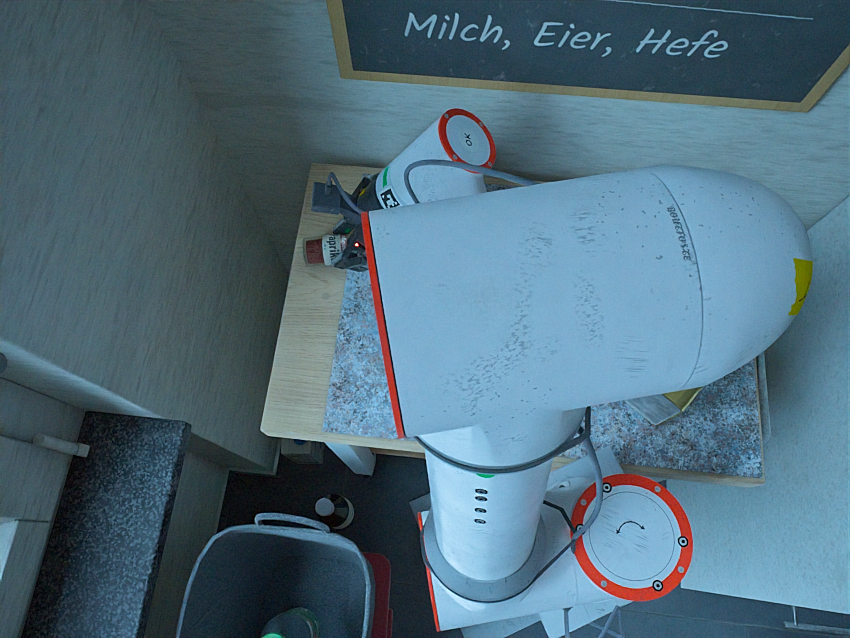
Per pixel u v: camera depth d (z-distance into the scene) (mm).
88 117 693
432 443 355
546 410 308
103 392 797
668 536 613
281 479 1670
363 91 909
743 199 292
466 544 500
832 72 765
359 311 945
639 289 274
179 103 905
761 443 870
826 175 974
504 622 1531
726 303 277
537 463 352
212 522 1557
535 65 807
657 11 709
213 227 1073
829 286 1011
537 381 285
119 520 899
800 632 1520
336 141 1031
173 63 876
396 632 1541
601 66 796
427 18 755
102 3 698
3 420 780
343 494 1654
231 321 1205
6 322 595
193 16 809
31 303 628
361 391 904
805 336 1065
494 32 764
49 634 851
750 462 858
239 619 1158
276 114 981
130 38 761
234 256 1188
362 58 829
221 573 1026
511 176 469
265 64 878
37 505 833
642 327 277
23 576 818
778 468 1110
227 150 1090
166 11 806
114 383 800
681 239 277
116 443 936
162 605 1306
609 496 627
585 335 276
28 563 826
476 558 519
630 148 964
